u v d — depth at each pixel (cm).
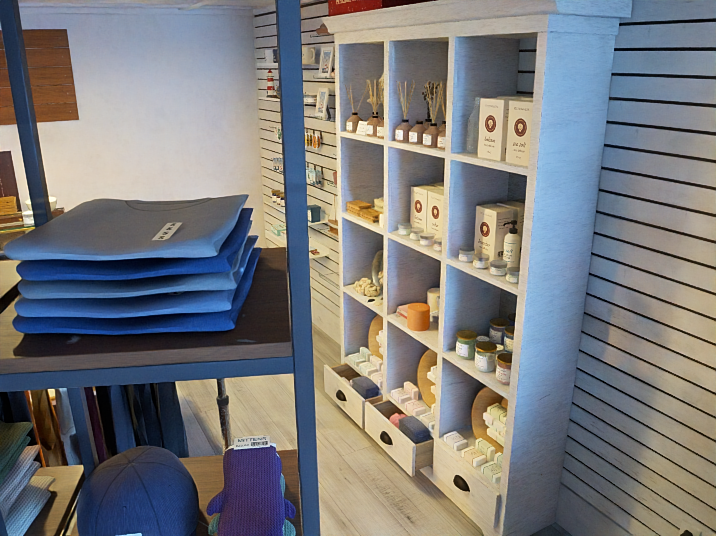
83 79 403.6
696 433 183.2
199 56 437.4
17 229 249.8
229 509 85.8
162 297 67.9
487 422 252.8
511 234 216.3
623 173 191.4
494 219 219.3
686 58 165.9
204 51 438.1
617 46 184.8
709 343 175.4
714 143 163.3
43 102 393.8
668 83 172.1
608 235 200.9
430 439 262.4
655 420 196.1
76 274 62.6
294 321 64.5
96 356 62.9
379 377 302.5
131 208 83.0
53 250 62.4
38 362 62.2
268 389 353.8
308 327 64.9
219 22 437.4
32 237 65.4
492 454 240.6
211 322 66.2
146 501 84.5
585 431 224.8
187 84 439.0
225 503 87.3
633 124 186.8
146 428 143.4
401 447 264.1
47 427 128.8
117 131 424.2
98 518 82.7
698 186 171.1
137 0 361.1
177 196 459.2
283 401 341.1
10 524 87.3
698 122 166.3
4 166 394.0
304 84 388.3
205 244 63.1
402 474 279.1
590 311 213.3
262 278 84.5
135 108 425.8
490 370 227.0
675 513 194.4
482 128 205.1
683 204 174.8
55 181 413.2
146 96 427.2
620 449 211.2
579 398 224.8
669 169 176.9
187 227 71.0
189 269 64.2
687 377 183.0
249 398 344.4
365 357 322.8
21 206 406.7
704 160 168.4
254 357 65.3
